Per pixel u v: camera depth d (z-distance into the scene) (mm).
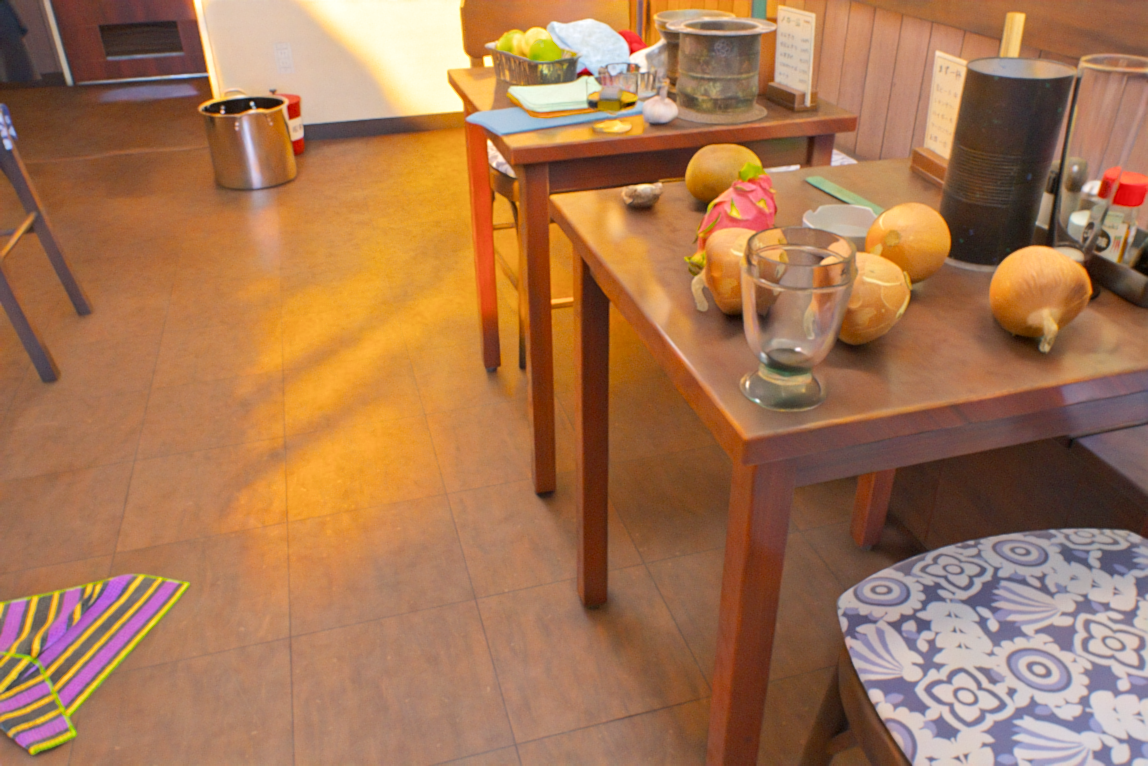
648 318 893
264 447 1949
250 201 3311
